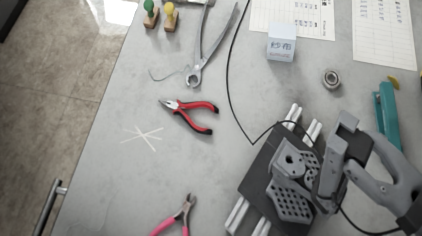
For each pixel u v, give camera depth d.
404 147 0.743
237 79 0.815
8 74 1.703
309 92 0.803
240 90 0.801
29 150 1.520
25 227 1.368
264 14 0.912
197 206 0.674
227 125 0.758
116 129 0.747
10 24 1.826
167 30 0.872
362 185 0.446
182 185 0.693
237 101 0.787
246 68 0.831
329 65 0.840
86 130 1.571
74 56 1.764
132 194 0.682
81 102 1.639
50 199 0.709
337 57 0.852
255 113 0.773
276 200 0.641
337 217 0.670
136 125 0.753
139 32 0.875
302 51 0.859
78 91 1.667
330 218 0.669
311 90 0.806
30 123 1.581
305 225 0.637
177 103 0.770
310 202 0.657
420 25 0.908
